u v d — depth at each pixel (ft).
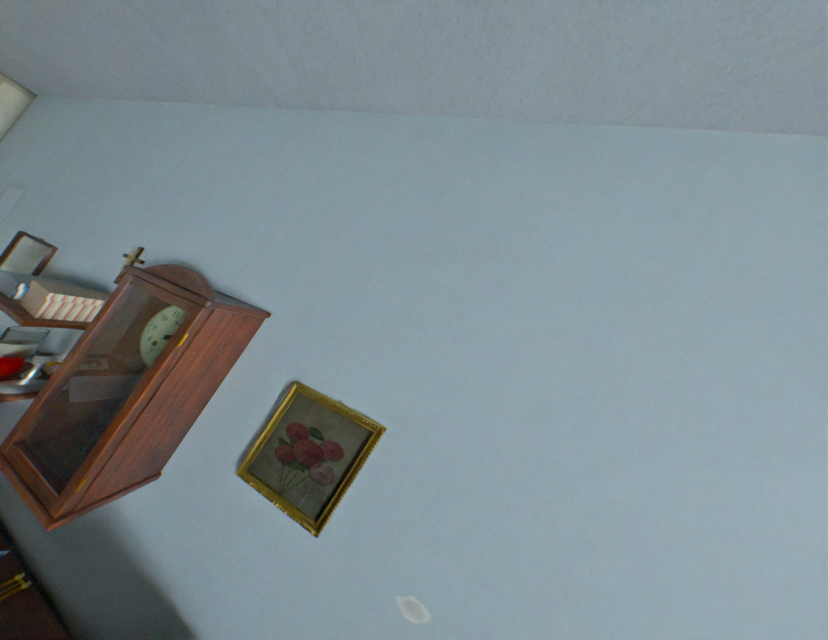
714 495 0.957
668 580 0.937
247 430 1.541
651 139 1.323
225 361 1.578
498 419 1.204
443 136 1.674
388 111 1.835
